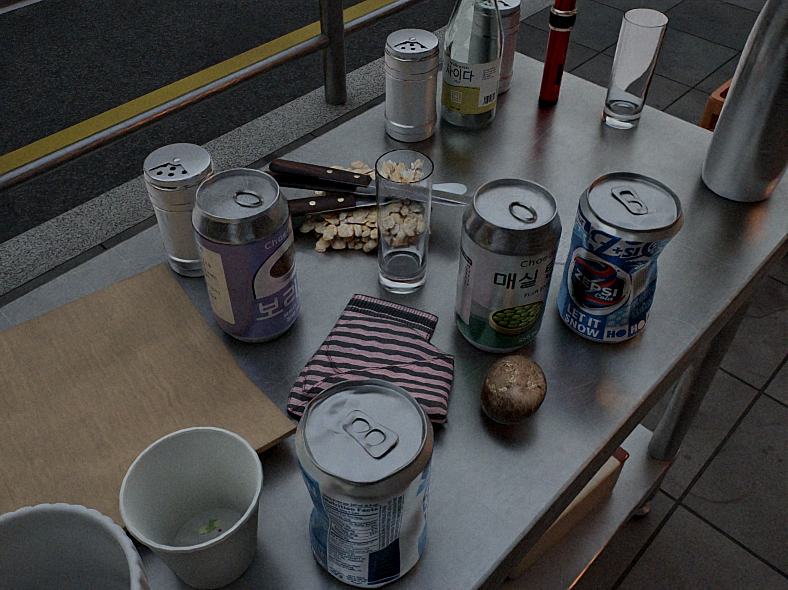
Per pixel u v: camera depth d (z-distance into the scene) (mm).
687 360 571
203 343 550
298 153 737
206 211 476
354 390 391
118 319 561
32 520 305
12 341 542
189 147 570
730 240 646
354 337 551
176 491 432
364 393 389
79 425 497
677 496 1159
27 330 549
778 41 583
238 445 413
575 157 735
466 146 748
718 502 1152
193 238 580
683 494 1162
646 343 560
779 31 580
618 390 528
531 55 2192
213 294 526
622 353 553
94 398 513
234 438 411
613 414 513
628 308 535
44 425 497
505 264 480
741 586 1058
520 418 488
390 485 351
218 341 552
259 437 471
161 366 534
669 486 1172
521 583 897
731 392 1305
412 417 378
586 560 918
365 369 515
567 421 509
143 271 594
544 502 465
